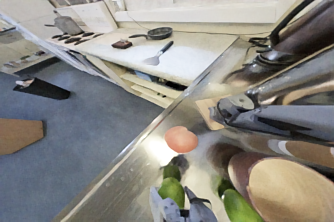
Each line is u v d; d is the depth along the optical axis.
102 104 1.432
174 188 0.131
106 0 0.654
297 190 0.123
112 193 0.170
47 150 1.101
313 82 0.137
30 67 2.707
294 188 0.125
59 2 0.964
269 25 0.386
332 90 0.121
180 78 0.326
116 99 1.457
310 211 0.107
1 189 0.919
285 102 0.171
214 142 0.197
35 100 1.720
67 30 0.938
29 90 1.220
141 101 1.364
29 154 1.100
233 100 0.165
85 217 0.156
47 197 0.833
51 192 0.851
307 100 0.144
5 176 0.988
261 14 0.363
